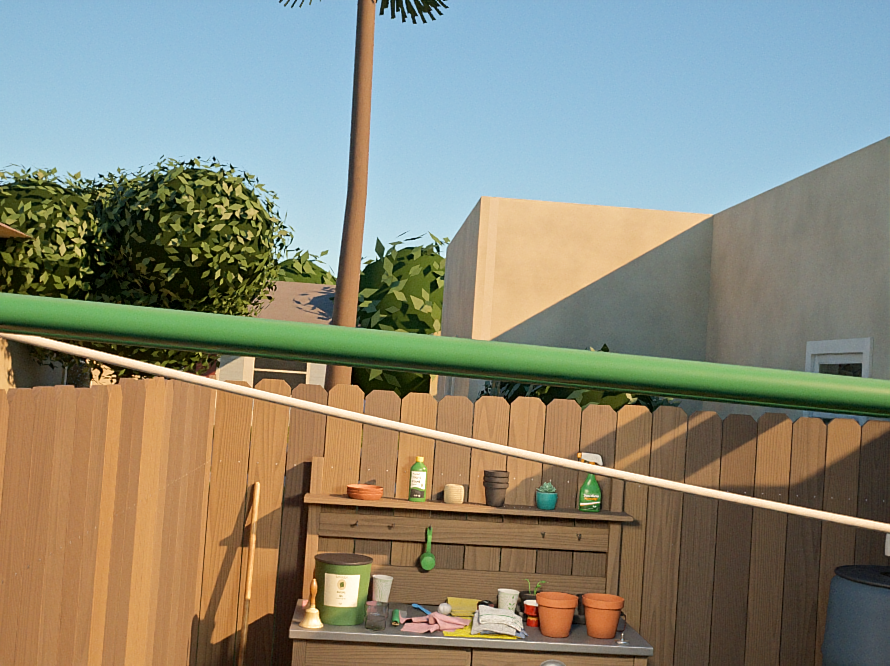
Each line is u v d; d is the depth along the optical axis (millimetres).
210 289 10659
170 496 3440
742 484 4494
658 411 4478
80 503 2313
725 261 9170
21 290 10529
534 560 4418
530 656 3846
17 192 10693
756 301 8371
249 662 4319
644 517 4458
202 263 10618
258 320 157
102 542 2543
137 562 2980
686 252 9548
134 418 2806
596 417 4458
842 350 6753
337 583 3867
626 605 4440
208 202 10596
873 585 4052
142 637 3132
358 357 157
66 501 2199
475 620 3919
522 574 4363
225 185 10532
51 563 2120
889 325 6216
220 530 4329
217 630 4314
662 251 9532
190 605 4051
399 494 4387
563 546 4379
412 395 4405
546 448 4438
